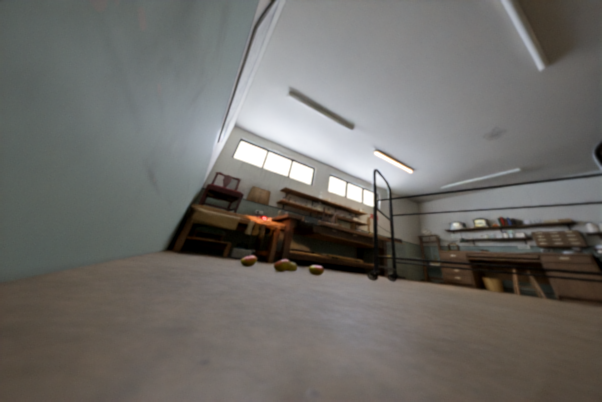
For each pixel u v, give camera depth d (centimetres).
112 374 7.3
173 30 23.9
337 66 207.4
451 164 352.4
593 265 251.2
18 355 7.6
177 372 7.9
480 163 338.4
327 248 336.6
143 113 26.3
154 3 18.7
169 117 35.8
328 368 9.8
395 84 218.5
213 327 13.0
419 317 25.6
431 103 236.0
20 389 6.1
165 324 12.5
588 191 314.3
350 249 363.3
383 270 303.4
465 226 428.8
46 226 18.7
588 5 141.0
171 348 9.7
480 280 357.8
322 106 262.2
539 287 290.2
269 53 203.5
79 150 18.2
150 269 36.9
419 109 246.7
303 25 175.6
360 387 8.5
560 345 20.8
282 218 257.1
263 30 99.8
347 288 50.9
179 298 19.1
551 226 331.9
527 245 346.2
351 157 372.6
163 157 43.4
